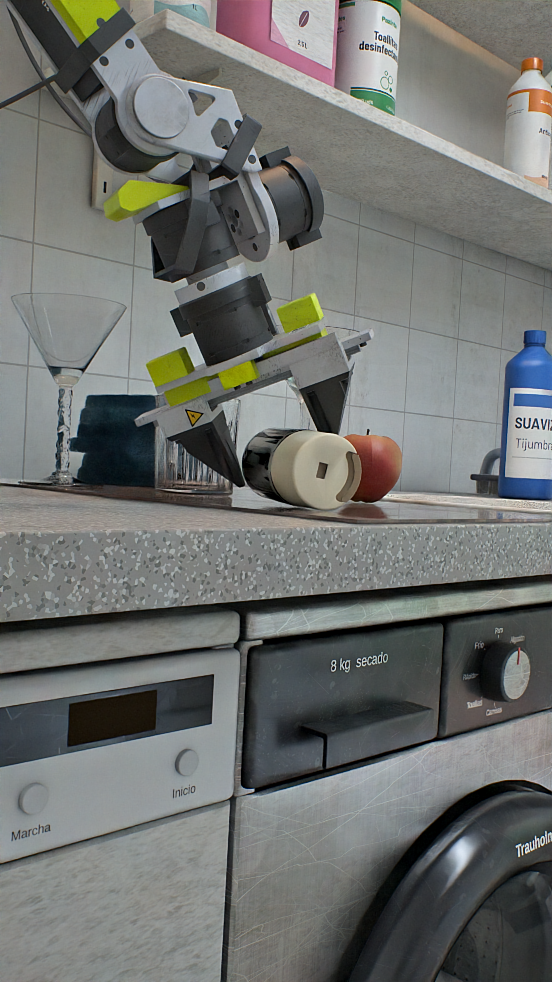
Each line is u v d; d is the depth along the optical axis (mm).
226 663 596
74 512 570
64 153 1172
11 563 413
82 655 522
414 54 1639
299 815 658
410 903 715
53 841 514
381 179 1409
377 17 1215
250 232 720
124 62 653
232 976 622
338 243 1532
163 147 667
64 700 513
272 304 1436
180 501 724
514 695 802
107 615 562
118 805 543
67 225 1181
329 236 1516
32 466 1167
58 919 524
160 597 472
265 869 637
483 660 800
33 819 505
